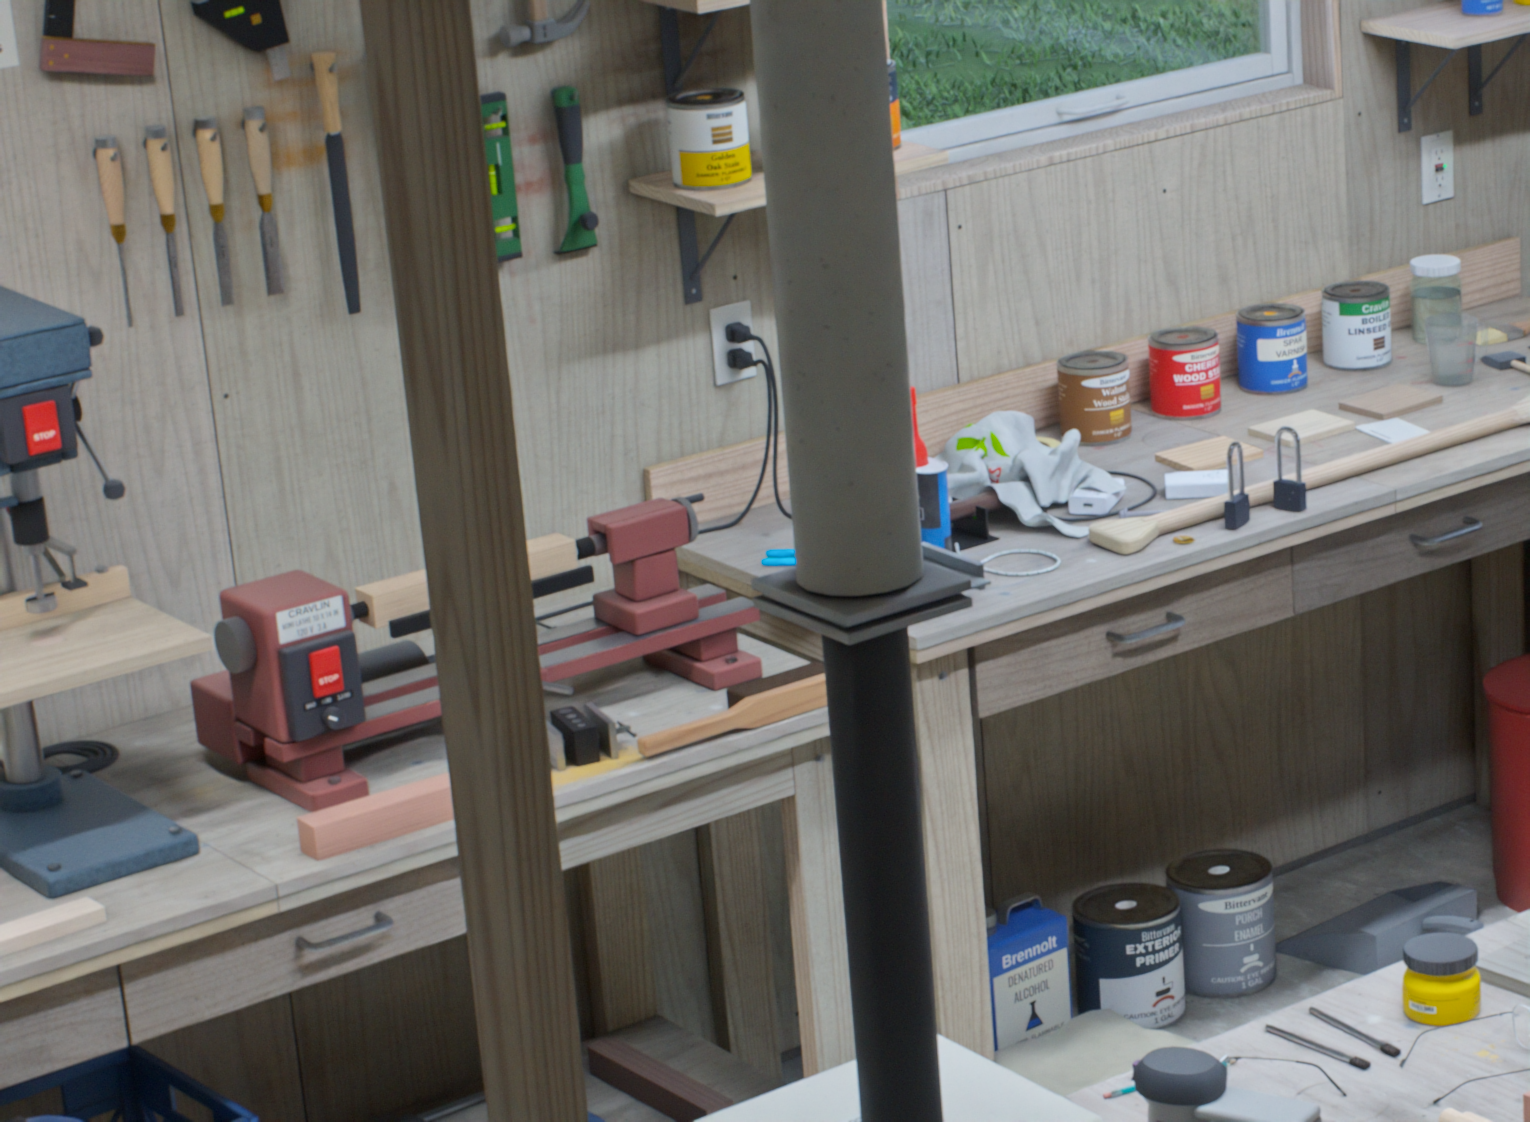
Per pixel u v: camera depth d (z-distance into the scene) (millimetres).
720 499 6054
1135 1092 4397
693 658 5587
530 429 5836
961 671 5668
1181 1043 6229
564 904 3080
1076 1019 6304
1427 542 6144
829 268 3104
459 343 2906
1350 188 6740
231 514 5562
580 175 5745
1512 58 6907
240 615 5156
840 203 3089
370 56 2896
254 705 5193
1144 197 6462
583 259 5824
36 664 4950
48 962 4815
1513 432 6289
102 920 4897
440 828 5132
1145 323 6526
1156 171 6465
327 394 5613
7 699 4866
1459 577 7124
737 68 5914
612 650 5453
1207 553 5843
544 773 3040
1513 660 6873
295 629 5133
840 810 3291
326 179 5533
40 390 4868
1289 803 6990
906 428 3181
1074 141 6400
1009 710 6537
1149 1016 6451
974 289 6288
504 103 5641
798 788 5534
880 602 3186
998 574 5768
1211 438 6328
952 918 5766
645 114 5832
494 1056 3153
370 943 5155
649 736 5311
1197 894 6514
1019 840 6617
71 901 4965
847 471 3159
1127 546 5811
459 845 3106
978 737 6509
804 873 5576
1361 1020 4540
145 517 5481
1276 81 6688
